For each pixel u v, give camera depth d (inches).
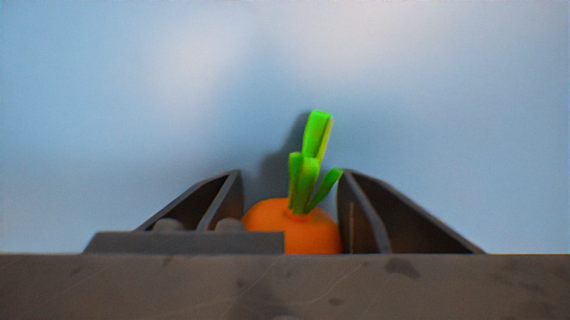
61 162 4.49
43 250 5.28
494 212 4.25
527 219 4.25
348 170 3.62
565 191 4.03
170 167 4.37
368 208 2.54
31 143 4.39
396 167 4.08
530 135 3.76
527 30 3.29
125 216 4.81
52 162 4.50
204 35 3.58
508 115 3.68
